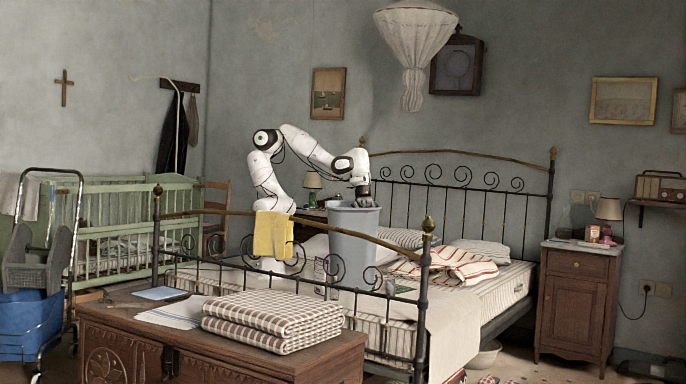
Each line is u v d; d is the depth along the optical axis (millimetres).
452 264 3042
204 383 2042
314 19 4774
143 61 4748
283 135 2925
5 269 3015
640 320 3654
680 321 3545
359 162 2833
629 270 3677
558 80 3853
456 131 4209
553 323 3575
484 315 2951
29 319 2873
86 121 4363
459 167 4206
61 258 3167
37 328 2897
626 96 3637
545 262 3583
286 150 4951
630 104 3627
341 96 4644
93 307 2331
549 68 3879
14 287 3118
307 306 2102
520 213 4002
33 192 3553
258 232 2564
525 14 3945
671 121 3518
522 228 3998
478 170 4138
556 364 3664
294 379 1834
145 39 4745
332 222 2737
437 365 2366
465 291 2797
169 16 4930
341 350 2064
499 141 4058
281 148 3039
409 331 2285
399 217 4452
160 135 4963
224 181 5299
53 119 4141
